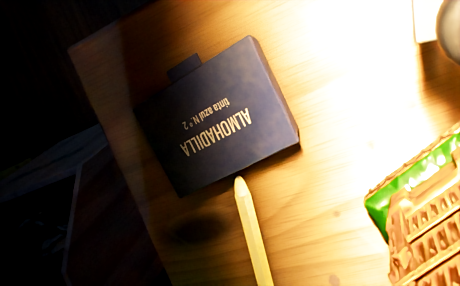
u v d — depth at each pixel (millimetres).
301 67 316
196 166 353
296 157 339
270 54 321
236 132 332
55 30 1437
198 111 337
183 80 333
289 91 325
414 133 305
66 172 948
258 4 313
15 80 1557
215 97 329
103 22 1370
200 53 338
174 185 366
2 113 1625
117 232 965
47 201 1086
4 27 1501
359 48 300
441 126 298
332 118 320
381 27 291
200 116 337
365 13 291
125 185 1019
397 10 285
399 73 296
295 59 316
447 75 287
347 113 316
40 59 1493
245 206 353
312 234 355
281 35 314
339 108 317
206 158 348
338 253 353
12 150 1666
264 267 368
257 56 309
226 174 346
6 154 1683
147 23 345
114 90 374
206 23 329
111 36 359
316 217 349
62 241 1144
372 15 290
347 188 333
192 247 399
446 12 185
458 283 101
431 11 225
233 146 336
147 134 359
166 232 404
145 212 404
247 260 384
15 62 1532
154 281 973
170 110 345
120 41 358
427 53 287
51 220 1117
